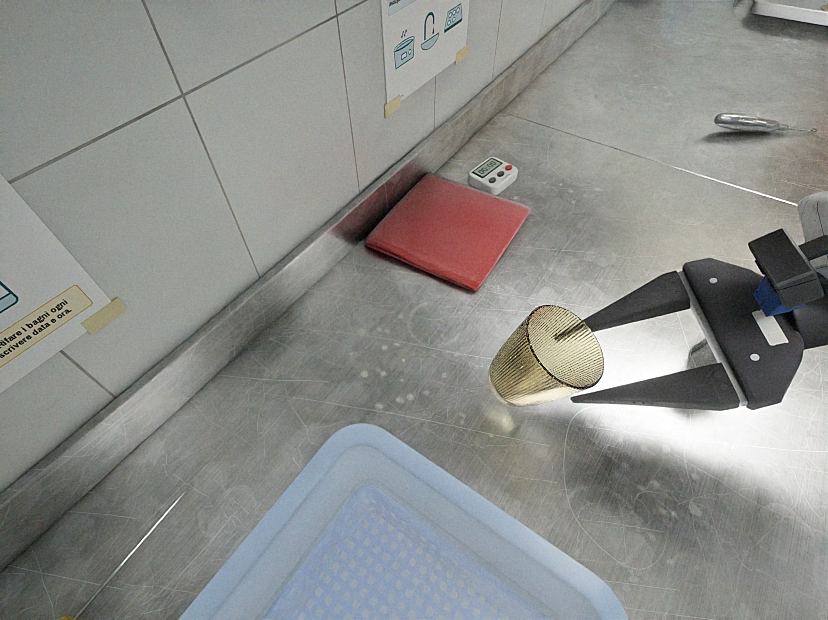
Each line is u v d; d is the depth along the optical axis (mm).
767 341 370
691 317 612
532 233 715
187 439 518
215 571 438
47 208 347
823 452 501
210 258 497
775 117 901
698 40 1111
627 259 678
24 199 333
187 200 441
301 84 494
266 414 535
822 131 868
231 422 530
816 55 1049
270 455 505
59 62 314
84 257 386
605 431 517
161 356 502
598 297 635
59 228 360
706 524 458
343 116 571
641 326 604
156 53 361
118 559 447
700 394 380
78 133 342
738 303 394
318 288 653
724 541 449
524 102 955
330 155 584
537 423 524
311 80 503
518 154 844
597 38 1130
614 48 1096
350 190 653
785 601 419
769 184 778
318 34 483
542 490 479
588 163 823
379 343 594
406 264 679
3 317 355
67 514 473
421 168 765
